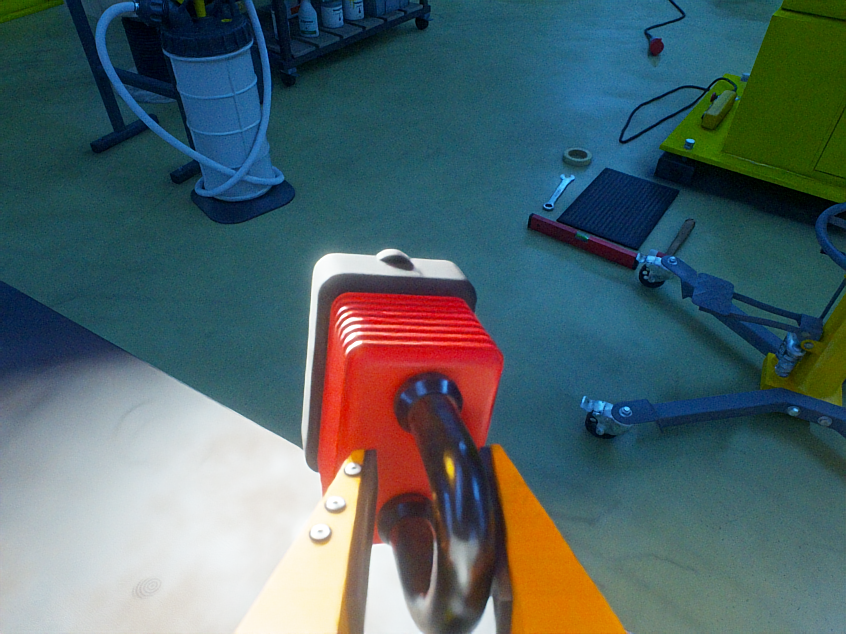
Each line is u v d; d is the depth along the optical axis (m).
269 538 0.340
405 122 2.689
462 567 0.079
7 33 3.548
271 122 2.691
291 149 2.512
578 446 1.453
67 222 2.132
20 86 2.988
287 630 0.071
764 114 2.073
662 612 1.174
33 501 0.356
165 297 1.843
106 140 2.496
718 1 3.983
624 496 1.357
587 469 1.407
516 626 0.077
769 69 1.987
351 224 2.121
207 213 2.151
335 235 2.073
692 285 1.733
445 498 0.082
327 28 3.148
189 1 1.832
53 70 3.134
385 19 3.275
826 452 1.439
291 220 2.139
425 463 0.089
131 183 2.320
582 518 1.318
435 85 2.981
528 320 1.770
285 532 0.342
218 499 0.357
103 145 2.492
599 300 1.833
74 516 0.349
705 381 1.601
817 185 2.068
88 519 0.348
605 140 2.570
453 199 2.236
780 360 1.444
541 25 3.622
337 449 0.109
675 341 1.708
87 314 1.788
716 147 2.260
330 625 0.072
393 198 2.241
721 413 1.420
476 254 1.997
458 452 0.086
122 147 2.528
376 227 2.107
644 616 1.169
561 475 1.396
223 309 1.804
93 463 0.375
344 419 0.104
